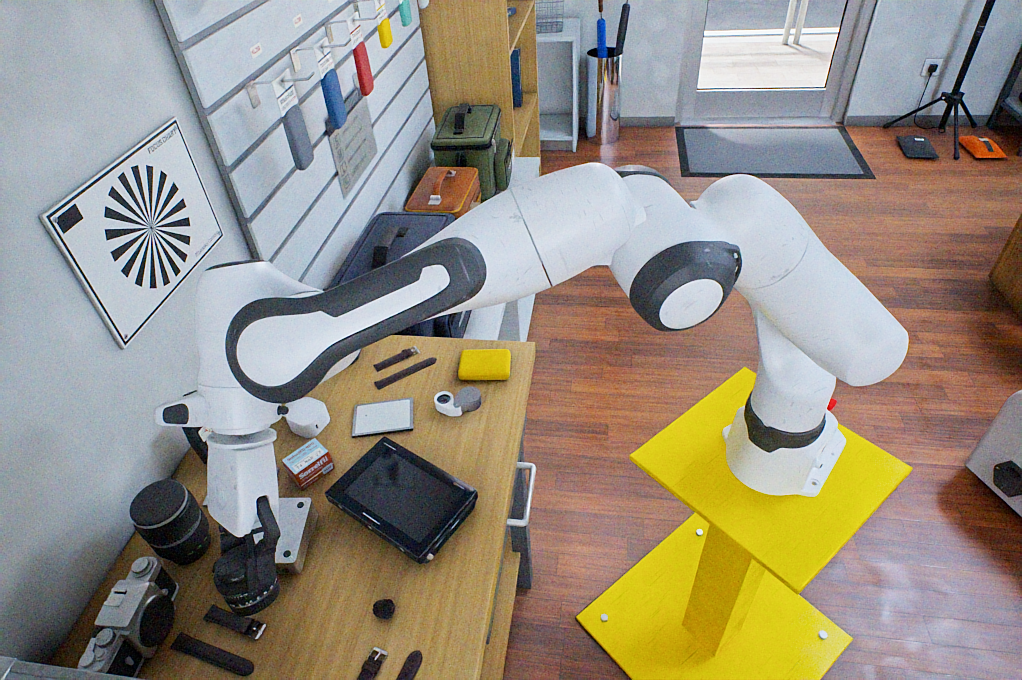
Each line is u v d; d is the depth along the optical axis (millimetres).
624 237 626
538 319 2464
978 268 2482
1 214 690
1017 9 3050
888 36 3220
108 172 827
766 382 936
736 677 1420
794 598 1545
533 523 1782
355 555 854
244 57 1086
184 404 672
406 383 1099
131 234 874
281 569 826
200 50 969
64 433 787
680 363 2217
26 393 731
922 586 1551
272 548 688
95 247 813
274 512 696
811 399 907
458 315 1453
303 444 1012
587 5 3368
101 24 810
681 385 2137
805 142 3420
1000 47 3167
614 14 3374
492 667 1322
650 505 1794
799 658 1439
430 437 1002
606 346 2315
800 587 914
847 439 1106
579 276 2656
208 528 866
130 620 725
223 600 819
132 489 908
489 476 935
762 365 936
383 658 746
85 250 797
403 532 839
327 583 826
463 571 823
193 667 756
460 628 767
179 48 937
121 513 889
